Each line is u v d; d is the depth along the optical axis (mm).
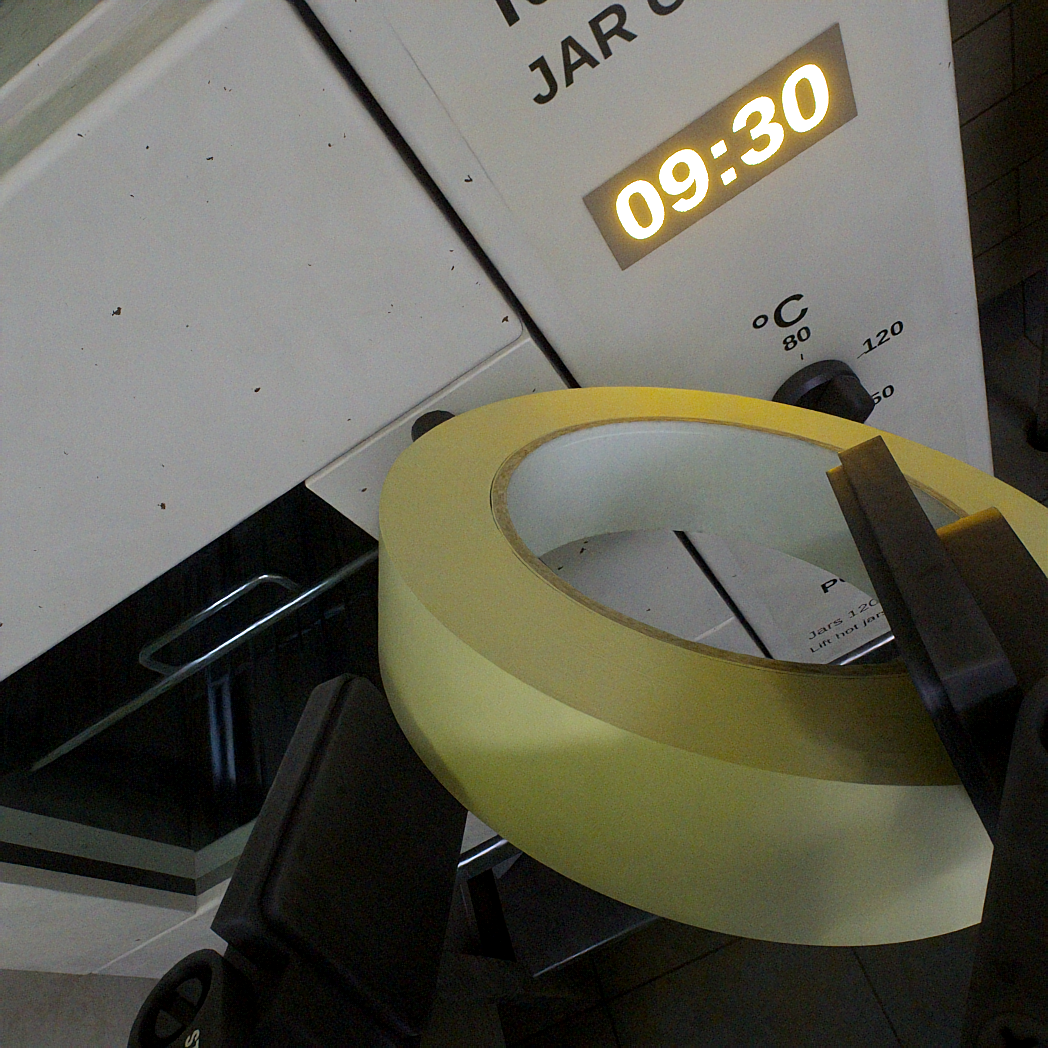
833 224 258
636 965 1040
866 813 87
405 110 196
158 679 411
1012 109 904
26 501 245
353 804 110
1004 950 51
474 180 214
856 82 225
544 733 95
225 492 265
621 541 346
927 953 909
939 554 76
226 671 686
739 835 90
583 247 237
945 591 72
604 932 899
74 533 259
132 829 551
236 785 585
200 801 605
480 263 240
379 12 180
